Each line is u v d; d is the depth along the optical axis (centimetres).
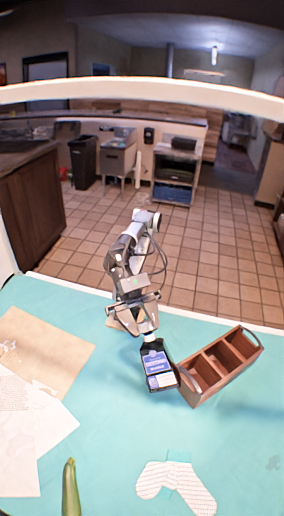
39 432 60.6
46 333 88.5
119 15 314.2
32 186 185.5
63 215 246.7
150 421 67.1
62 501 43.8
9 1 127.2
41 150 178.2
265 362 83.9
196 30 386.1
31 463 52.8
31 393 70.0
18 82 446.9
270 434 62.7
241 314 193.6
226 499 48.1
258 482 51.1
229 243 271.5
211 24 327.0
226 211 332.2
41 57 403.2
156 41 548.5
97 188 364.7
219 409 70.4
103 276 219.1
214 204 346.2
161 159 343.6
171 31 419.2
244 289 216.2
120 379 77.6
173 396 73.8
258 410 69.5
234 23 295.1
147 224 84.3
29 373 75.0
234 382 77.9
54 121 340.0
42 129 348.7
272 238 287.6
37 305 99.0
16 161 155.2
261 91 507.3
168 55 579.9
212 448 60.5
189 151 287.5
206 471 55.1
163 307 103.6
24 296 102.1
